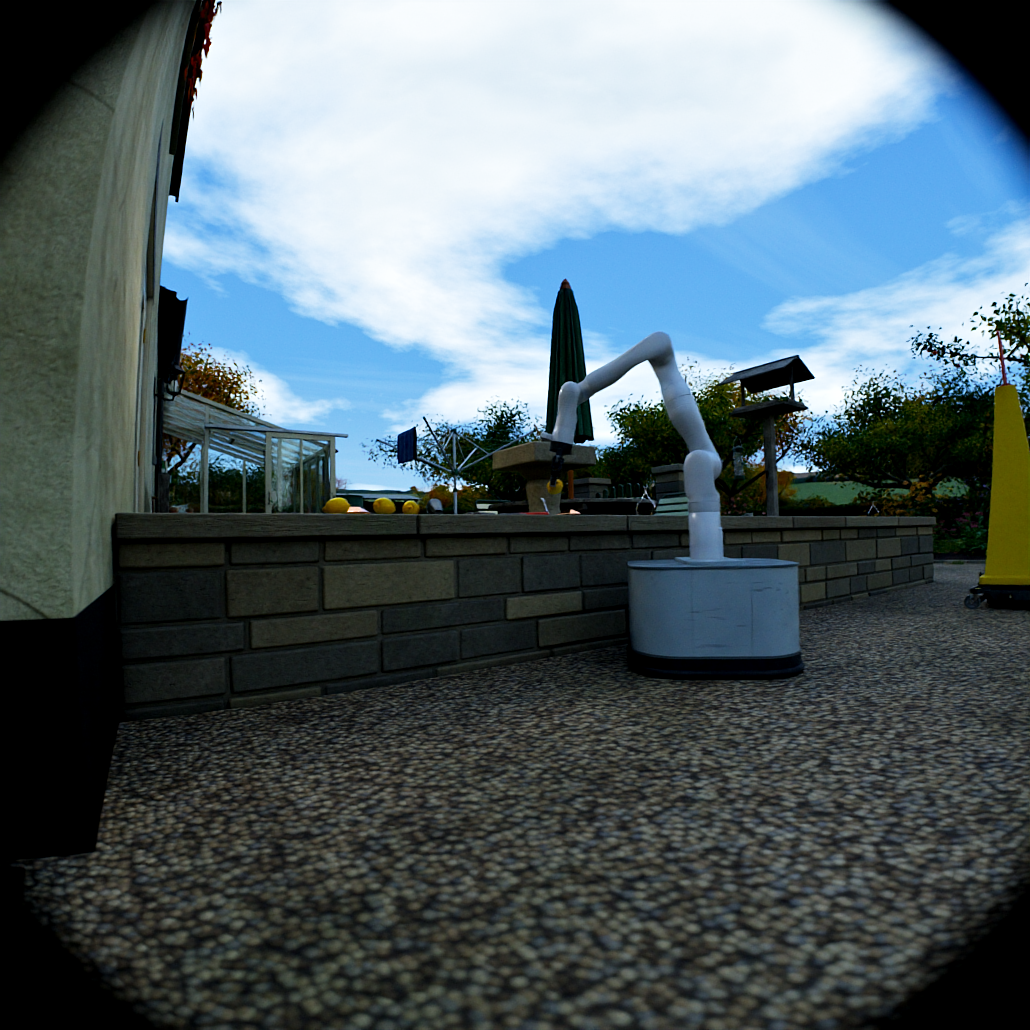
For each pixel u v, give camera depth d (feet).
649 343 5.695
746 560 5.552
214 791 2.639
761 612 4.621
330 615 4.577
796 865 1.917
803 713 3.665
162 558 3.890
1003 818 2.001
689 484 5.416
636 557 6.593
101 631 2.895
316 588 4.512
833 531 9.256
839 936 1.498
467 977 1.447
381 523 4.757
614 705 4.053
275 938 1.584
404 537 4.984
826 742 3.112
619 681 4.724
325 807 2.516
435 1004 1.340
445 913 1.747
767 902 1.718
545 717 3.822
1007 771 2.430
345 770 2.957
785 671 4.575
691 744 3.228
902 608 8.188
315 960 1.496
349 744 3.354
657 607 4.822
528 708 4.035
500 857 2.096
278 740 3.407
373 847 2.169
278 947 1.542
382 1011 1.307
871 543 10.139
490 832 2.294
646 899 1.792
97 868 1.861
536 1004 1.339
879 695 3.931
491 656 5.442
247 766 2.977
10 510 1.906
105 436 3.192
